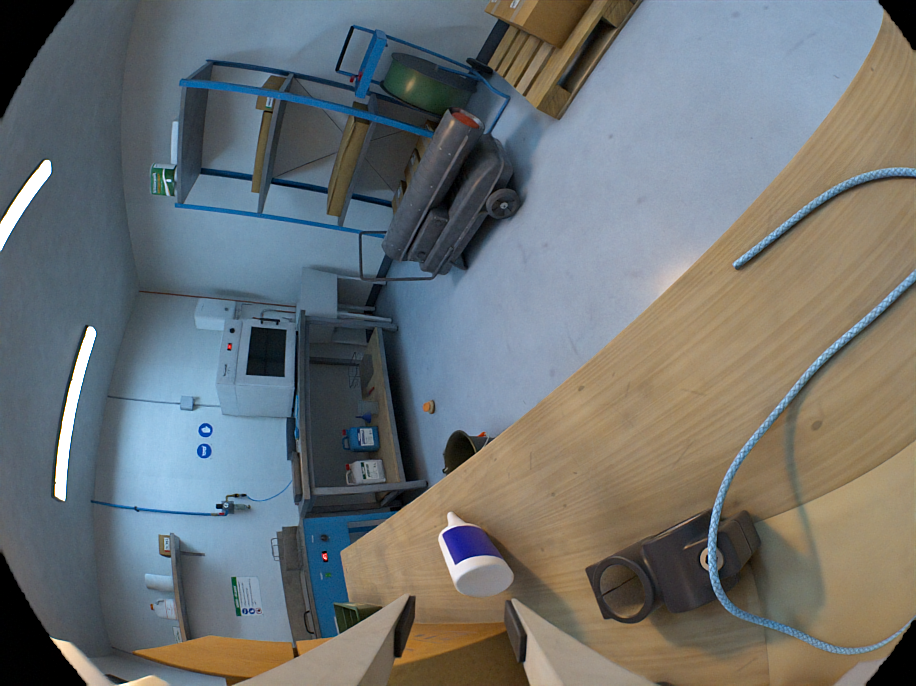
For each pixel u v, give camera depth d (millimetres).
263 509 2305
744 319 128
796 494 99
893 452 66
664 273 1058
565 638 65
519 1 1218
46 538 730
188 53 1416
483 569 203
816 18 454
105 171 1521
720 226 890
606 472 184
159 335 2579
